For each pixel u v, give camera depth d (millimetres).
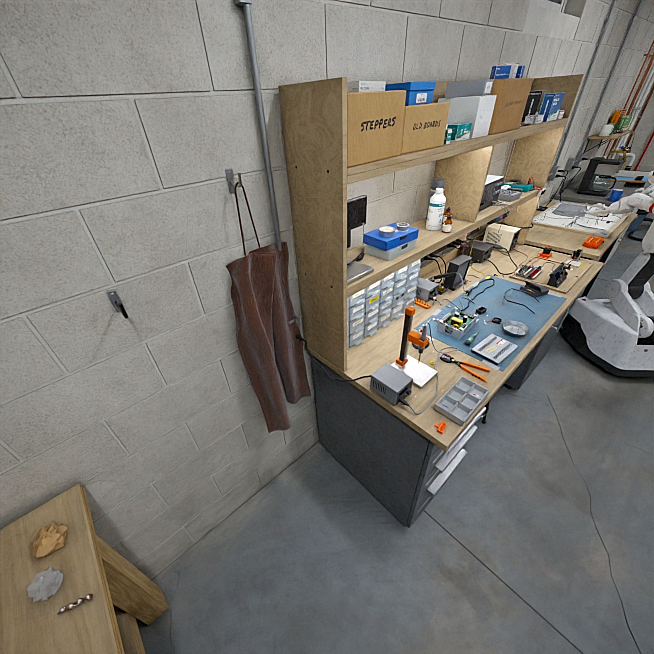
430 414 1109
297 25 870
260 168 972
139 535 1290
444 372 1272
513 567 1423
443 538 1531
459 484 1738
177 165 817
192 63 748
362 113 825
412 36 1150
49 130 638
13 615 728
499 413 2105
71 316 801
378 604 1345
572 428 1982
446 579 1401
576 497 1648
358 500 1699
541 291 1683
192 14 710
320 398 1642
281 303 1184
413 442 1170
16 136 611
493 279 1859
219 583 1435
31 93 601
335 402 1527
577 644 1216
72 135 663
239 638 1283
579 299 2499
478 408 1118
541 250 2171
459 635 1254
